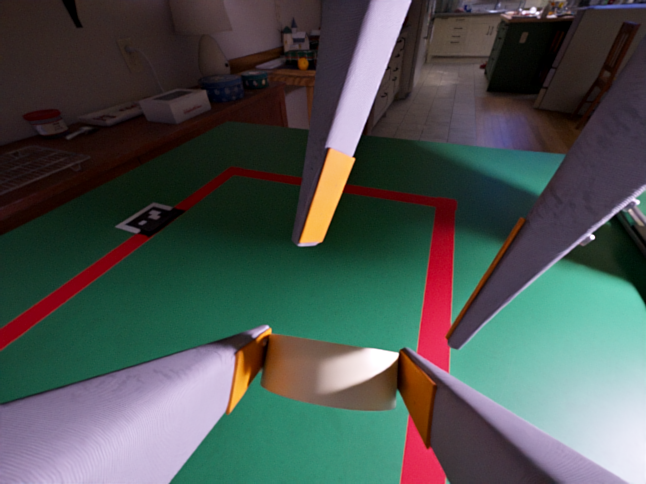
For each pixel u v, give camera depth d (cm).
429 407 7.4
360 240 44.0
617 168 5.2
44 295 37.4
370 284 37.1
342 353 8.7
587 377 27.3
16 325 33.9
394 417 25.1
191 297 36.3
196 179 61.5
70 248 44.7
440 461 6.6
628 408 25.2
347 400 8.3
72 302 36.3
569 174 5.7
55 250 44.4
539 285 36.1
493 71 429.3
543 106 362.5
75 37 97.4
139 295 36.9
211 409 6.4
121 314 34.6
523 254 6.3
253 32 178.9
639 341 30.0
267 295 36.2
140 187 59.5
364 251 42.0
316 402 8.3
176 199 55.3
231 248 43.5
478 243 42.6
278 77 155.8
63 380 28.7
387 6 8.2
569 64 327.4
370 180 58.8
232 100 118.6
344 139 9.7
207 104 108.1
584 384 26.8
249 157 69.7
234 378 7.6
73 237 46.9
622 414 24.9
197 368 5.9
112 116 102.9
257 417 25.5
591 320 32.0
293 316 33.6
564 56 326.9
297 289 36.8
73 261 42.3
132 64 115.6
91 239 46.3
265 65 184.5
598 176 5.4
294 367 8.9
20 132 90.1
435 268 38.9
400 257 40.8
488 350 29.7
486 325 31.9
